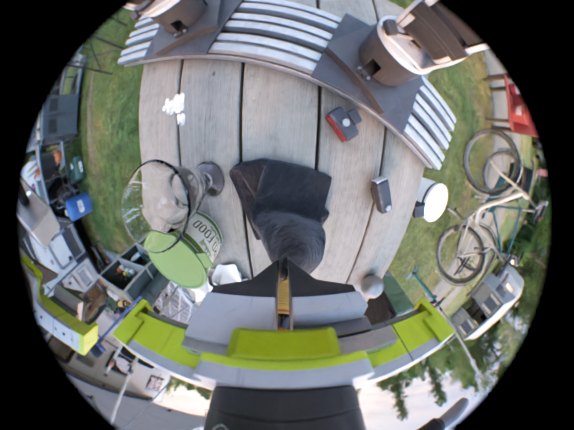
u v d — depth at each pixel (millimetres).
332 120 192
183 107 191
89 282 936
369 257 349
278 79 179
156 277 983
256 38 113
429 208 593
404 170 243
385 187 223
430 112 145
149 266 961
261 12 84
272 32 109
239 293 69
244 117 212
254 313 55
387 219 297
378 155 235
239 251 340
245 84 182
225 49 120
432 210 596
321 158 245
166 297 1735
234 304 59
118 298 673
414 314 54
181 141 224
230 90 186
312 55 130
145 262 1239
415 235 1186
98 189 933
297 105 202
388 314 477
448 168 821
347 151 236
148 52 82
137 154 835
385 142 224
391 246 333
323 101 197
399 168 242
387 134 214
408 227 1140
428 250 1284
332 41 109
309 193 253
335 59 124
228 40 112
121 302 627
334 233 314
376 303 604
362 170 251
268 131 224
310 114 209
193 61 144
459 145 692
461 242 826
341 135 205
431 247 1261
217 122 213
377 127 210
